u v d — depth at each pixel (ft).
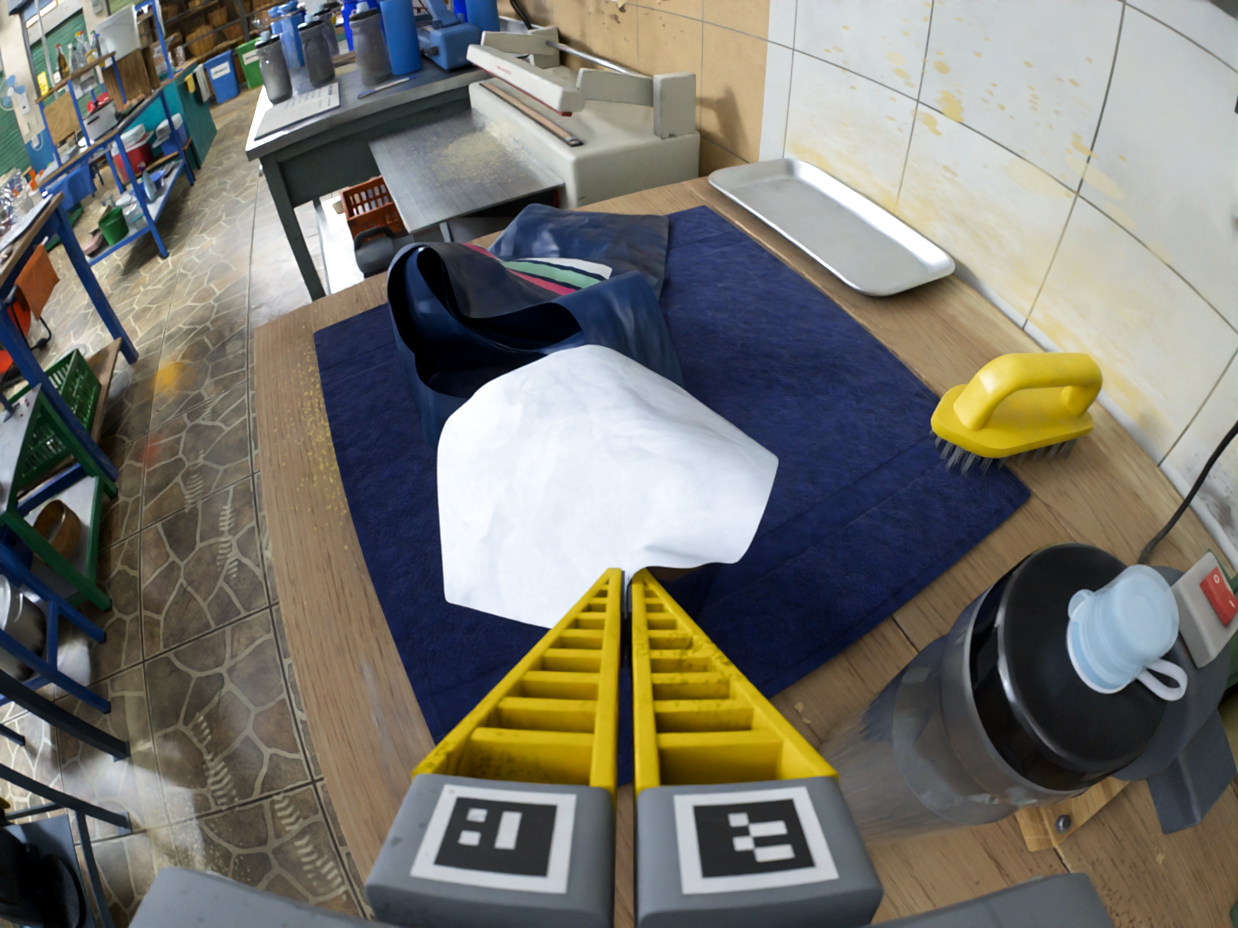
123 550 4.346
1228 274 0.842
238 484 4.818
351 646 1.042
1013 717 0.353
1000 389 1.057
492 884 0.172
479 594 0.755
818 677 0.987
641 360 1.244
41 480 4.331
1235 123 0.607
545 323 1.361
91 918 1.673
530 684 0.341
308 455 1.344
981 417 1.109
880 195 1.978
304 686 0.985
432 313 1.278
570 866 0.186
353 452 1.323
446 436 0.828
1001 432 1.135
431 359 1.425
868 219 1.936
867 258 1.785
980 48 1.253
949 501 1.187
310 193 3.676
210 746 3.299
